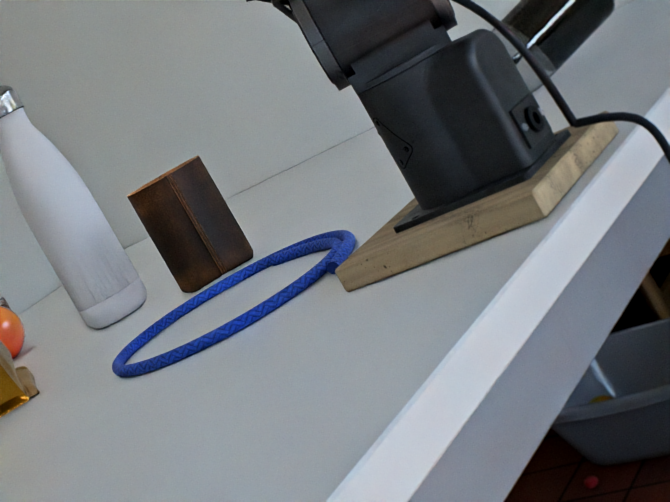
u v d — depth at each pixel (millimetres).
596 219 654
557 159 686
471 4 675
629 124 759
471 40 694
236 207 1631
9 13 1951
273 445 525
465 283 608
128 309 1180
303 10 720
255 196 1633
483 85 686
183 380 755
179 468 571
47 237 1177
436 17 710
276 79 1714
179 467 572
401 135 719
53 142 2002
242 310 874
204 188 1088
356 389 537
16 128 1181
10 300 1896
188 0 1748
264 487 479
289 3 740
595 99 911
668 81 823
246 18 1705
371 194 1072
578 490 2350
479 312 547
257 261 997
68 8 1879
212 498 501
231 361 732
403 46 715
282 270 945
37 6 1913
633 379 2529
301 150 1734
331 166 1472
